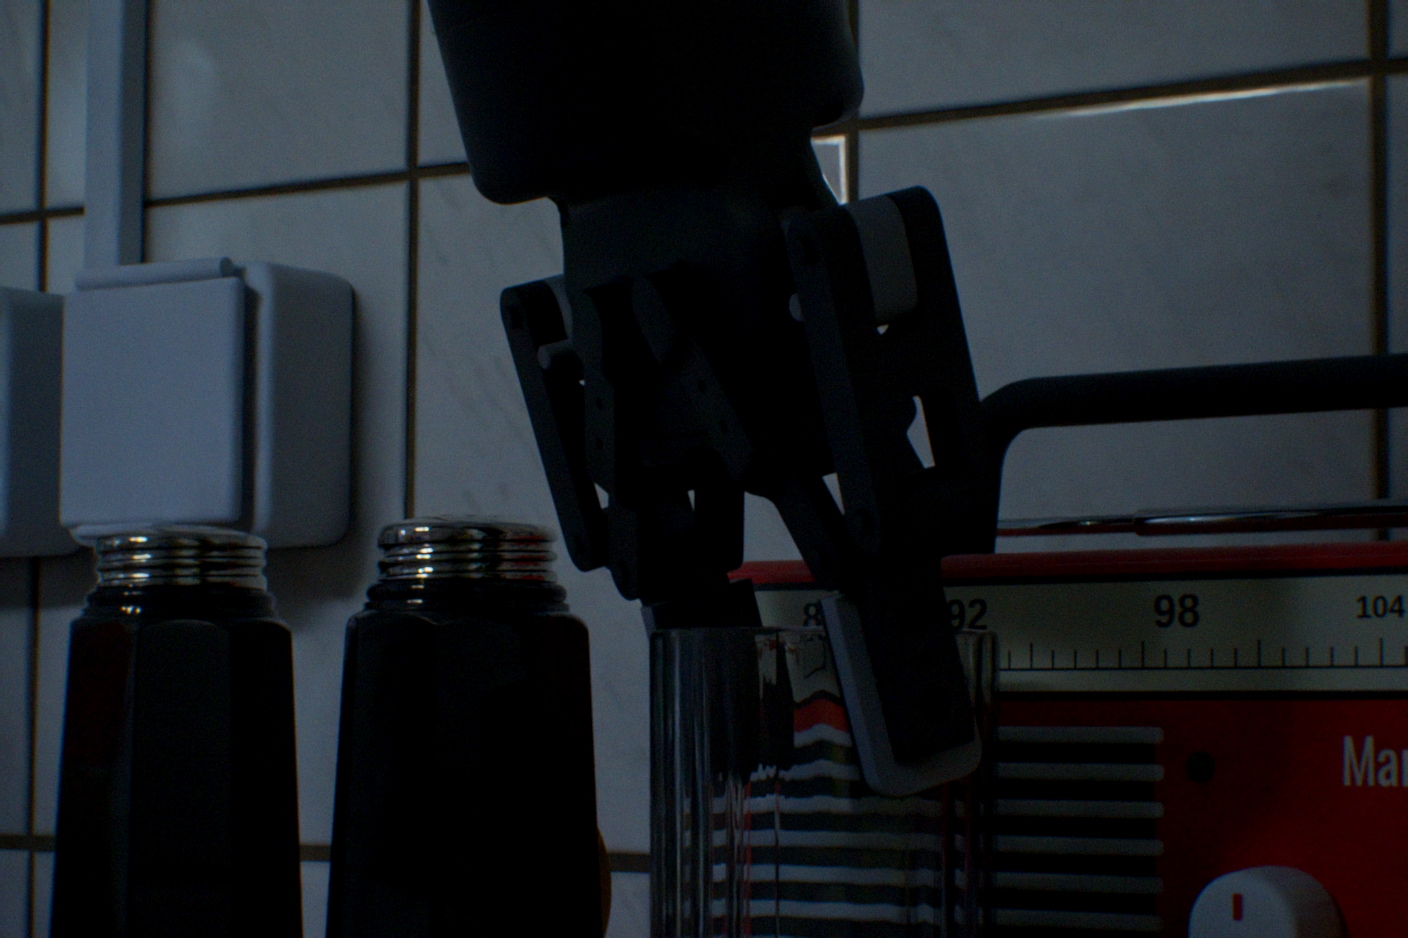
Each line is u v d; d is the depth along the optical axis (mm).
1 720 1168
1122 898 689
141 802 793
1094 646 696
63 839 803
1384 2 902
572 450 714
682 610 699
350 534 1086
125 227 1136
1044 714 703
